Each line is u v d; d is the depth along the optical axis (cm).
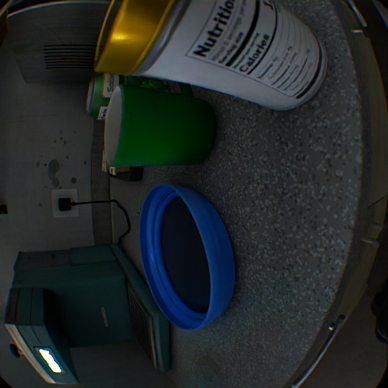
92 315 37.4
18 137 45.8
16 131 45.0
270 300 16.1
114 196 60.7
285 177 15.0
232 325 20.1
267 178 16.4
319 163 12.5
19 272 32.3
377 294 58.0
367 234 33.0
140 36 6.3
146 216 31.7
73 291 34.9
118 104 21.1
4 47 32.3
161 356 32.7
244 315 18.7
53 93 49.4
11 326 17.7
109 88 22.6
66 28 20.4
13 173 46.6
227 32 7.2
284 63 9.4
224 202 20.9
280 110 14.7
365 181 10.7
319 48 9.9
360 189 10.2
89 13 18.4
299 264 14.0
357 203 10.3
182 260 27.2
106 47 6.4
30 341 19.5
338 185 11.4
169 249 30.6
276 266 15.8
